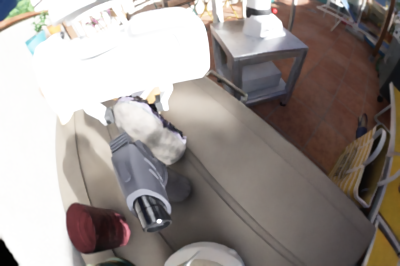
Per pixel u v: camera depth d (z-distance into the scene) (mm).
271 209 196
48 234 107
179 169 251
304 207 187
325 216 167
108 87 128
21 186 107
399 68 467
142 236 185
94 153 282
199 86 359
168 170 151
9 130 123
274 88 841
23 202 88
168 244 179
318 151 740
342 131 776
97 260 141
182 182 180
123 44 106
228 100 326
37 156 222
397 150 330
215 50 878
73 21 63
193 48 131
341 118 829
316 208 180
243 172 237
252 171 236
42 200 159
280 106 944
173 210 211
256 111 943
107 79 122
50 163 272
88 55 88
